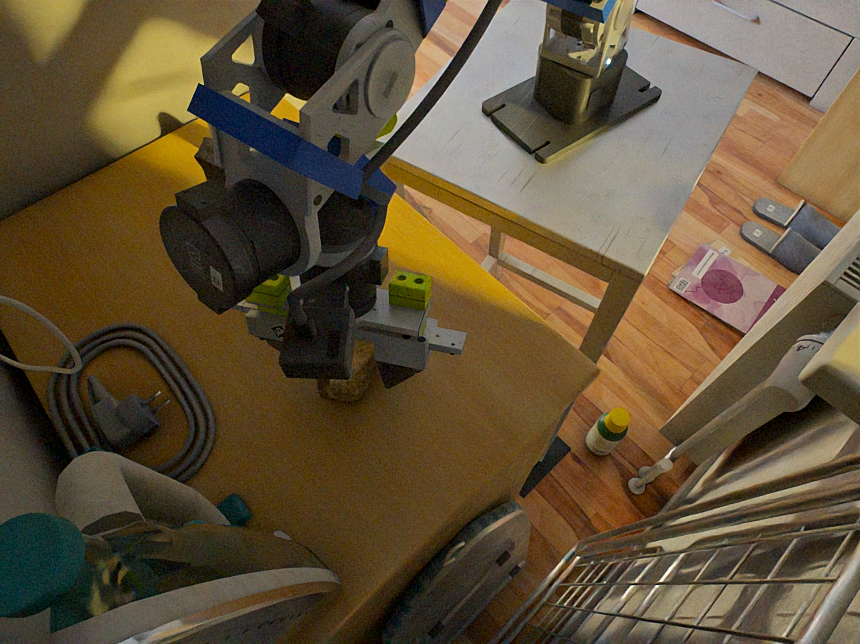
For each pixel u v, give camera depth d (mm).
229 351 524
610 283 600
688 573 718
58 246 592
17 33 530
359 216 345
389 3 264
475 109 691
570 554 1081
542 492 1222
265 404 495
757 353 787
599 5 502
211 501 451
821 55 1767
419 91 711
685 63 735
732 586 557
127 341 523
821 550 456
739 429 929
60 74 578
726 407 920
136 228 604
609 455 1264
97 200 627
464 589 780
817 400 865
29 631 311
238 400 498
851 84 1386
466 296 554
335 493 454
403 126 287
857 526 380
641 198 610
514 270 1388
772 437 924
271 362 517
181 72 666
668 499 1212
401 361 415
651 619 552
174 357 514
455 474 461
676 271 1522
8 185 614
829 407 775
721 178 1715
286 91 299
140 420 458
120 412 455
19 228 606
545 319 1455
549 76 640
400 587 598
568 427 1300
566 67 615
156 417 486
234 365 516
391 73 277
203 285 296
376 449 473
